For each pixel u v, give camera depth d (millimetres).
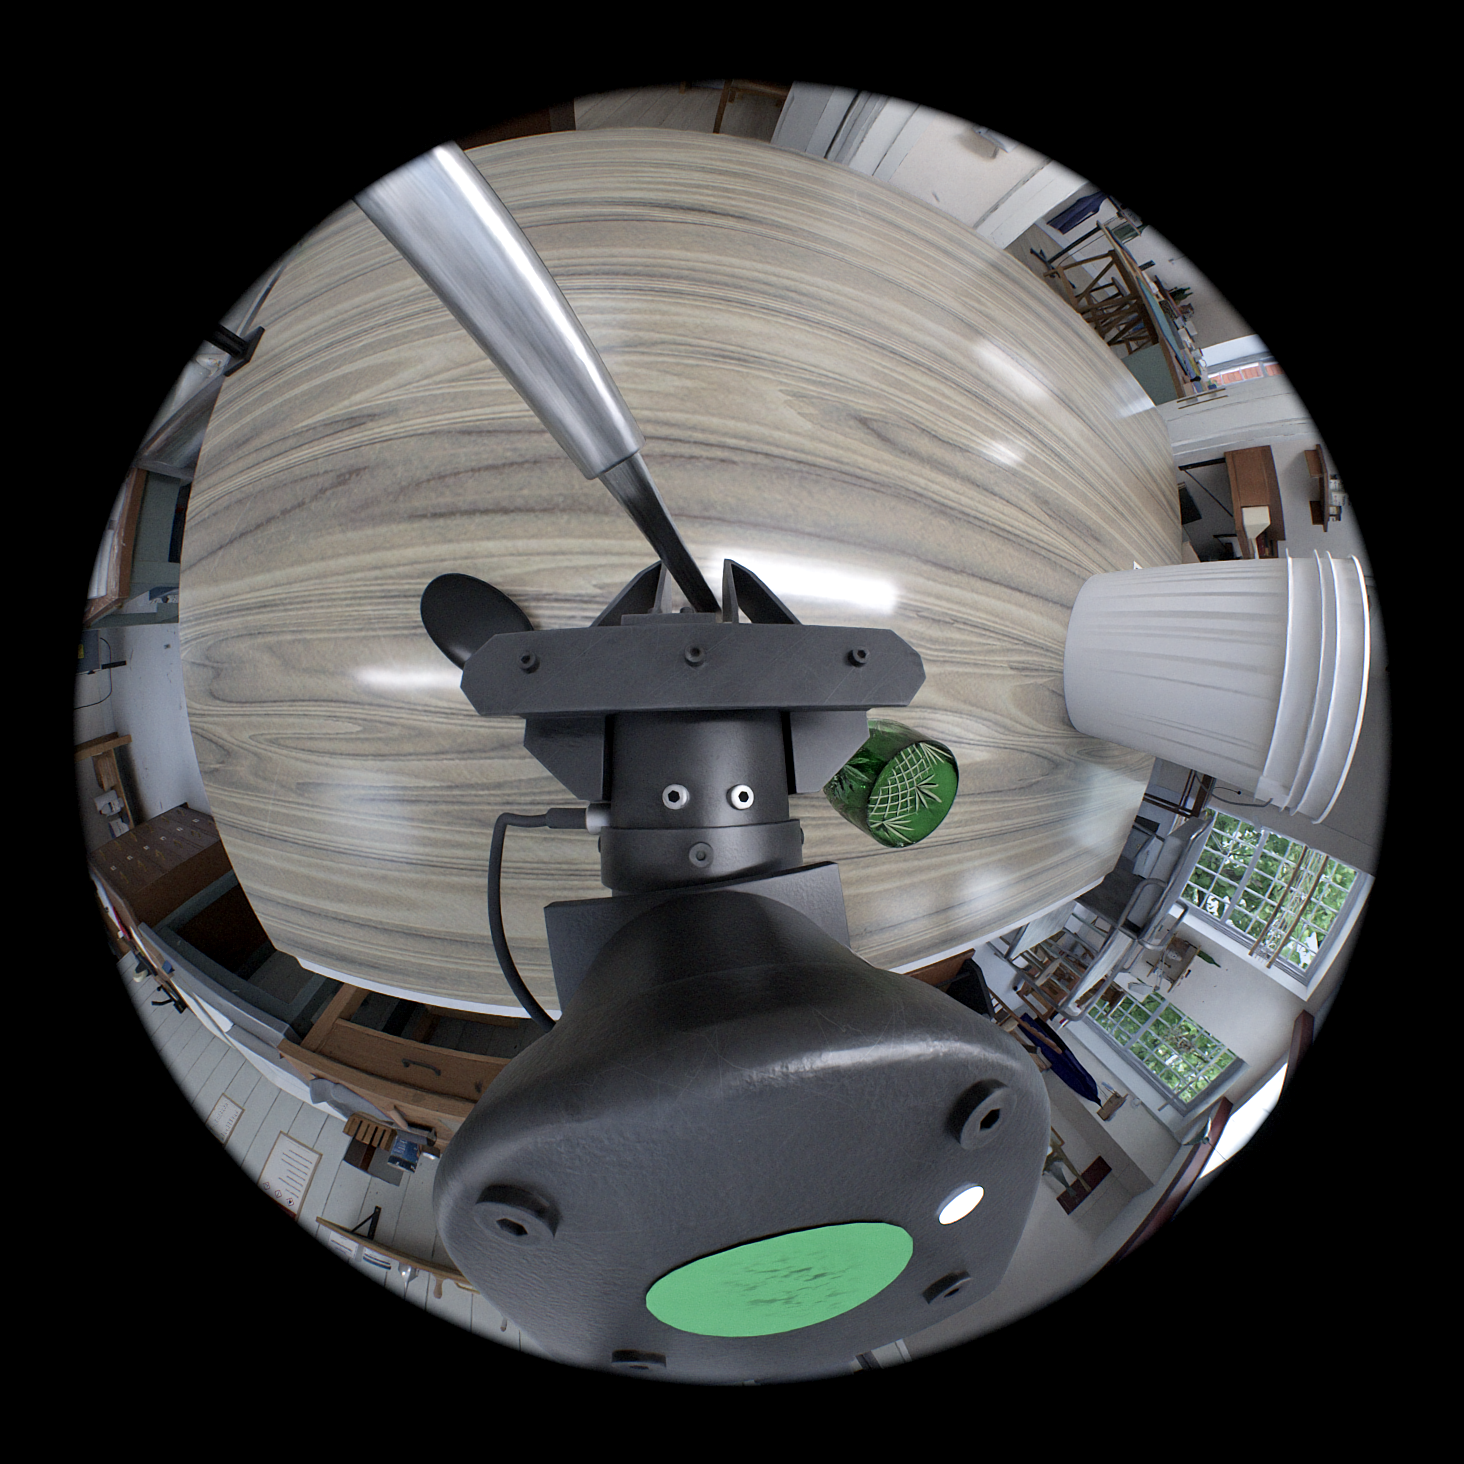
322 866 224
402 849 243
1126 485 308
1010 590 301
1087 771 423
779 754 93
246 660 159
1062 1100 1699
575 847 277
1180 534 377
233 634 147
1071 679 341
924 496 257
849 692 69
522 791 255
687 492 224
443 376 151
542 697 63
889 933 394
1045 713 358
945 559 277
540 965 303
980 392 235
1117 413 271
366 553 179
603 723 95
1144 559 353
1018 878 442
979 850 392
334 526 163
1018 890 454
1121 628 261
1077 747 397
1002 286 188
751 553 245
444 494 184
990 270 177
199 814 637
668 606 120
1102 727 325
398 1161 281
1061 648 340
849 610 272
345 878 234
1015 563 294
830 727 100
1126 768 470
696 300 173
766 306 183
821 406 221
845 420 227
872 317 197
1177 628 193
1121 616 260
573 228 117
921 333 208
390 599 194
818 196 128
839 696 68
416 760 229
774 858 76
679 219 132
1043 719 360
